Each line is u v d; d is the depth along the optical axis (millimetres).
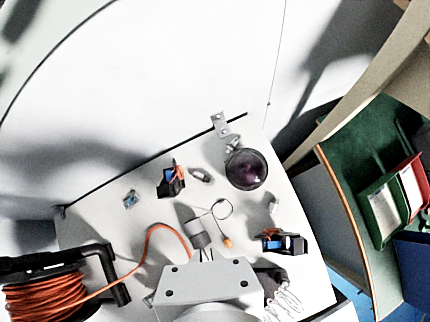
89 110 170
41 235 381
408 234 259
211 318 67
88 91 146
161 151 359
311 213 793
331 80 327
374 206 325
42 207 326
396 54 104
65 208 409
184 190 321
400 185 293
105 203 353
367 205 311
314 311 217
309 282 236
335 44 205
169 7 104
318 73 284
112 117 202
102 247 302
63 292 169
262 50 191
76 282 217
